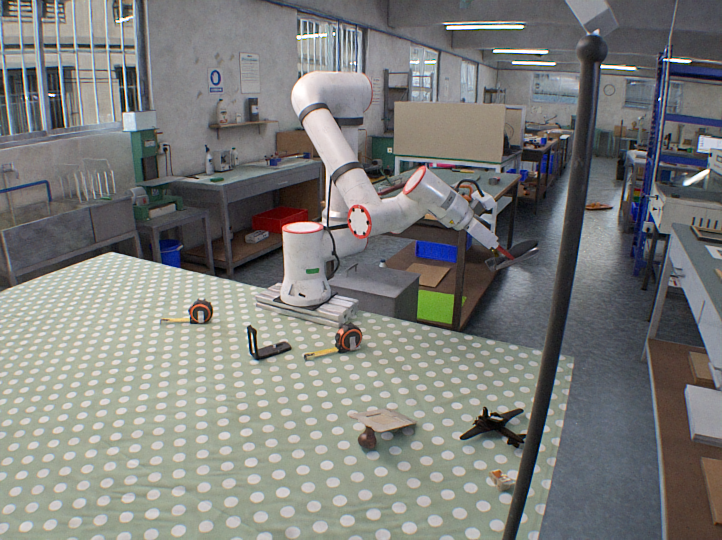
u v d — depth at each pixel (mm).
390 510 713
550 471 782
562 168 9421
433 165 6304
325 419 932
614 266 4205
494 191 3225
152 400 972
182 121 3856
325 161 1123
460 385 1044
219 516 691
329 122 1127
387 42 7081
